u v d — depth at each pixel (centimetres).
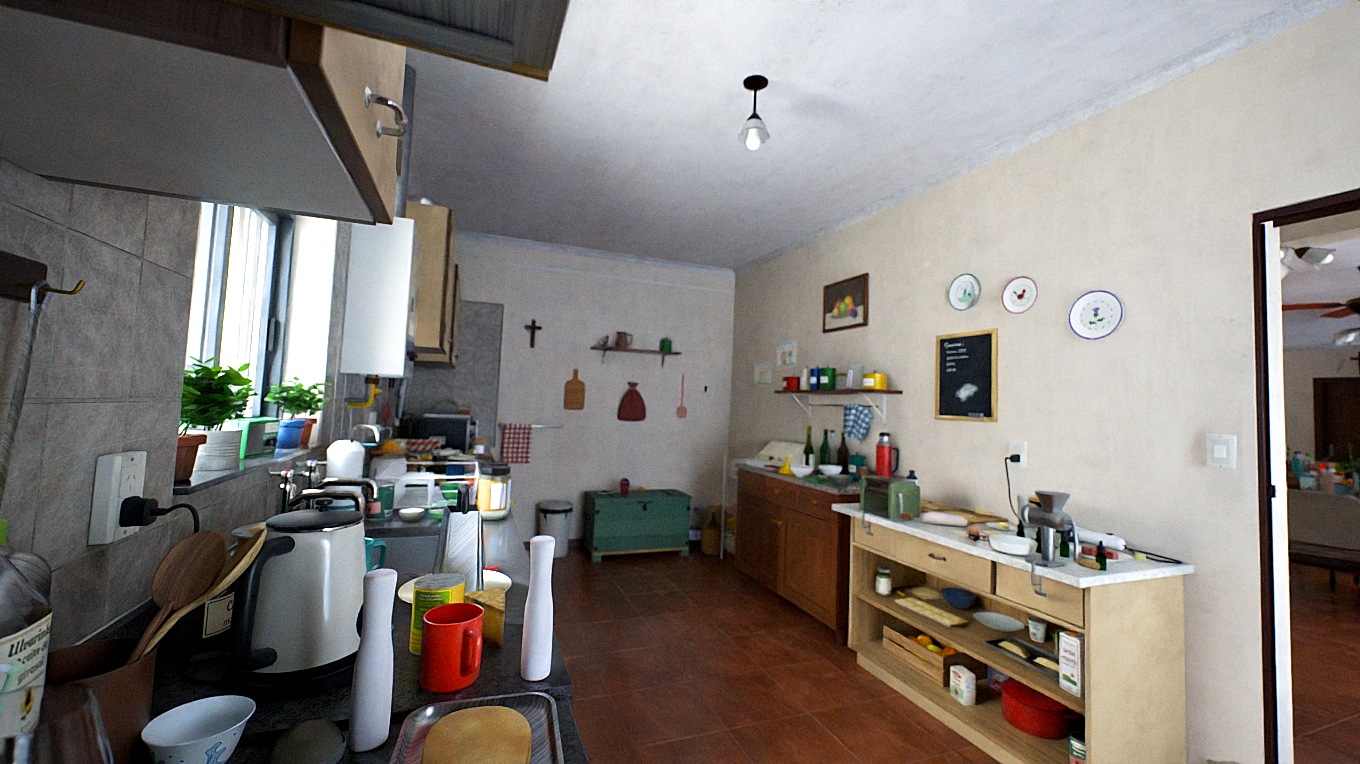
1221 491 178.3
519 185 334.2
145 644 53.4
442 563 101.4
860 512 253.8
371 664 61.3
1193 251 189.2
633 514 433.1
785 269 440.9
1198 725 180.2
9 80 38.2
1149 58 194.4
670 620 312.7
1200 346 185.8
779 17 181.5
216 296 125.3
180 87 38.2
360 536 78.3
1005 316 255.0
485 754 57.3
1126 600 174.2
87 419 66.5
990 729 200.3
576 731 66.1
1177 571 179.9
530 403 451.3
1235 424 176.1
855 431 343.0
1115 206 213.5
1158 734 177.4
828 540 293.9
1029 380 242.1
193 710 57.8
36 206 56.8
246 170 52.4
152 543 82.1
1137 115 208.1
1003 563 185.2
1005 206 258.5
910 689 236.7
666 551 458.2
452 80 225.5
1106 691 168.8
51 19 31.5
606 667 254.5
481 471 174.5
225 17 32.9
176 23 32.0
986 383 261.0
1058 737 195.0
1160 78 200.5
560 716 69.1
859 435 336.3
